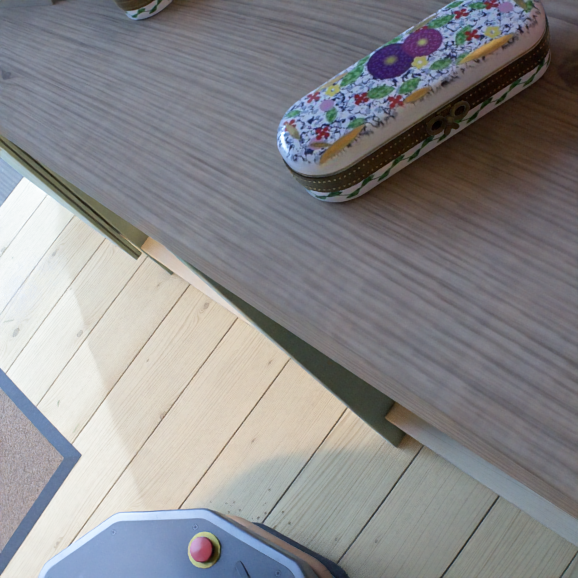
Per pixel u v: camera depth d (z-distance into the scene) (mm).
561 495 130
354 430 1100
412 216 163
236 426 1189
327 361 772
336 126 160
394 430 1018
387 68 161
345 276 163
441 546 964
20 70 272
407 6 195
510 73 158
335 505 1057
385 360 150
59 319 1479
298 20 212
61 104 245
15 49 283
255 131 197
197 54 224
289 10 216
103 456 1274
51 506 1272
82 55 255
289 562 787
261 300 179
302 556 865
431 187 165
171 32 237
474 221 156
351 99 161
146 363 1328
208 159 199
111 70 242
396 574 971
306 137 162
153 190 203
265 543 811
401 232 162
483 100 161
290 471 1113
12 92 266
